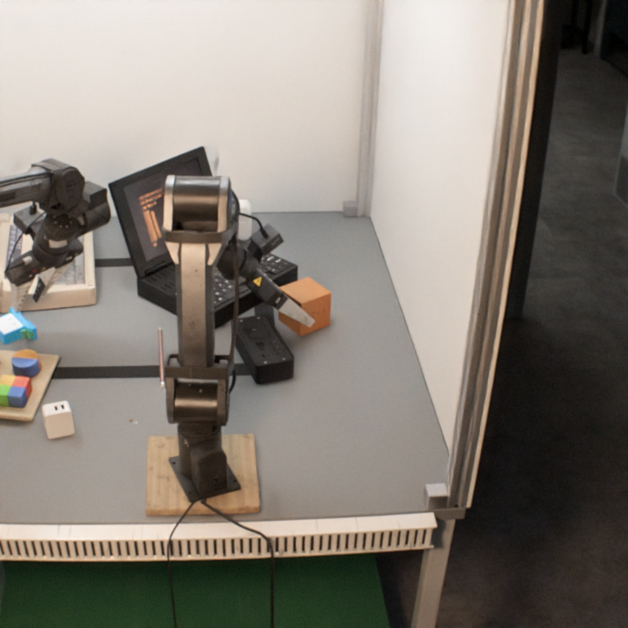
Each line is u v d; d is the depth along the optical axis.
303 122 2.068
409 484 1.423
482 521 2.569
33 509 1.337
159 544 1.316
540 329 3.407
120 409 1.549
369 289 1.901
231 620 1.963
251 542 1.335
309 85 2.024
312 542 1.347
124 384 1.607
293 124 2.068
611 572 2.399
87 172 2.072
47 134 2.013
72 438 1.479
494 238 1.150
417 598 1.526
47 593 1.988
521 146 1.089
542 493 2.669
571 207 4.296
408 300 1.777
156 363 1.663
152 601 1.995
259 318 1.727
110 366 1.649
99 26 1.901
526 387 3.105
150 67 1.963
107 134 2.031
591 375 3.172
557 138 5.037
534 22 1.010
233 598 2.017
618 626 2.236
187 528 1.330
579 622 2.253
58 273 1.644
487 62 1.211
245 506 1.351
